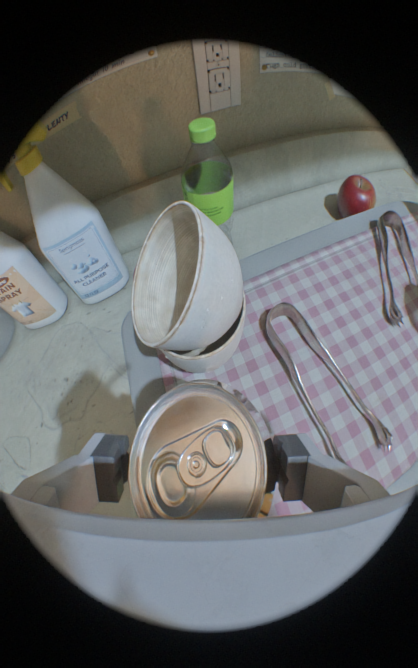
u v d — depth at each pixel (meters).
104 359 0.345
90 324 0.375
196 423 0.088
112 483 0.078
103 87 0.241
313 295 0.247
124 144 0.309
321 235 0.286
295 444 0.086
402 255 0.257
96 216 0.299
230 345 0.165
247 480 0.078
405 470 0.167
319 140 0.377
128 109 0.275
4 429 0.314
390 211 0.261
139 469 0.085
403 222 0.280
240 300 0.152
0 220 0.307
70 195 0.263
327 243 0.279
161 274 0.185
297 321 0.230
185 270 0.191
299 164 0.407
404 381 0.197
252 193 0.428
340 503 0.067
